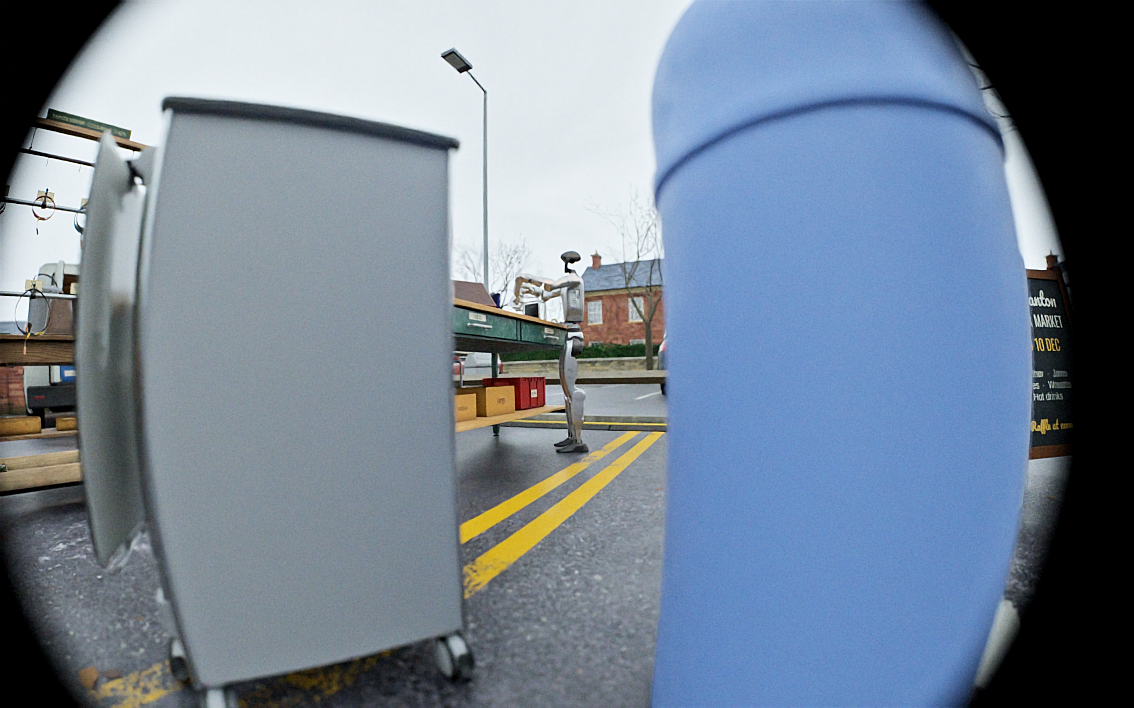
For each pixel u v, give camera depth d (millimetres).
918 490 251
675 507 466
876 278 264
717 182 363
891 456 262
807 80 271
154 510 395
